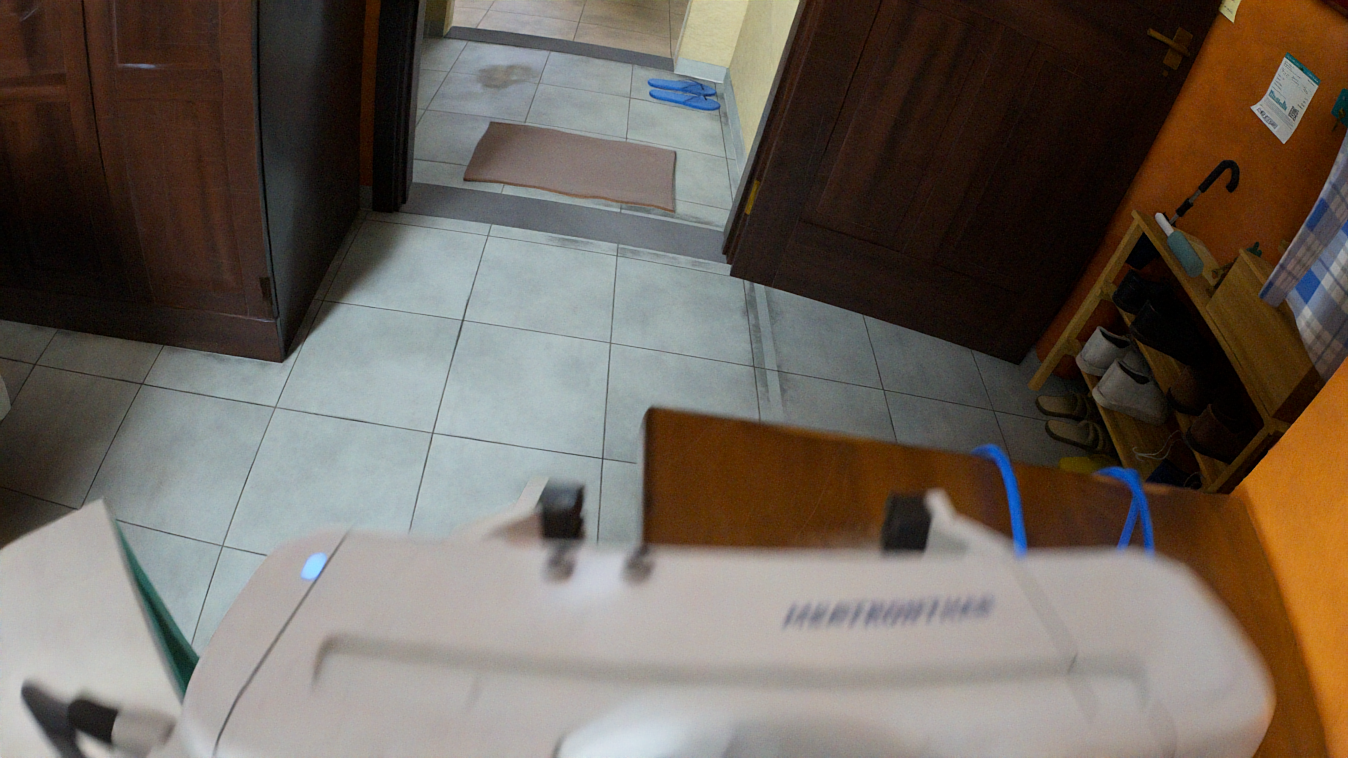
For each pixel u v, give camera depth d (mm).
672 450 344
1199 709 87
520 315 1693
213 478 1242
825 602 137
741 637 128
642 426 361
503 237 1871
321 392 1431
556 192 2042
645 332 1740
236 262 1270
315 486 1289
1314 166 1151
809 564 149
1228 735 81
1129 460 1510
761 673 120
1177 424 1630
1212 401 1329
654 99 2598
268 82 1058
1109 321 1847
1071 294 1916
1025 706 109
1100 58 1335
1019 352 1950
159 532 1141
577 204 2033
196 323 1367
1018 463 390
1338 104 1032
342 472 1322
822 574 145
